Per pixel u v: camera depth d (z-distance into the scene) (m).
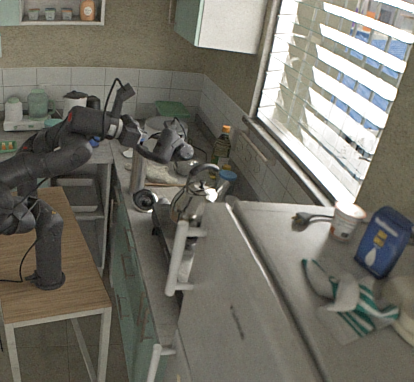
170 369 1.194
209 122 2.365
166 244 1.526
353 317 0.640
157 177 1.953
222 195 1.537
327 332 0.616
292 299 0.661
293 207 0.862
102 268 2.747
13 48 2.160
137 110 2.514
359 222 0.747
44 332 2.504
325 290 0.658
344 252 0.764
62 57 2.231
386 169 1.022
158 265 1.559
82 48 2.201
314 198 1.376
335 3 1.986
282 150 1.614
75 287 1.673
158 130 2.069
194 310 0.964
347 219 0.747
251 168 1.891
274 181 1.688
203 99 2.420
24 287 1.660
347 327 0.623
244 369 0.702
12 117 2.293
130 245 1.993
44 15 2.029
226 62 2.017
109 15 2.066
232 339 0.751
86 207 2.460
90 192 2.649
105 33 2.144
